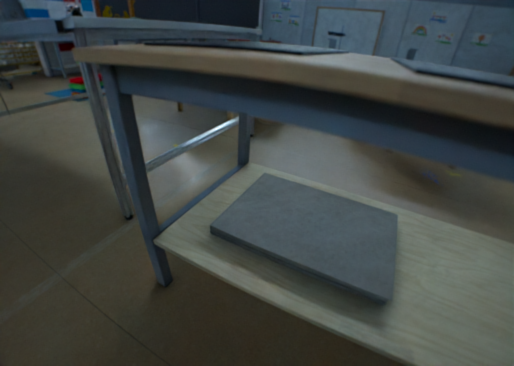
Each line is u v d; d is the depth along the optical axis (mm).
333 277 563
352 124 284
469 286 589
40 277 801
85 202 1185
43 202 1160
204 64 295
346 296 562
